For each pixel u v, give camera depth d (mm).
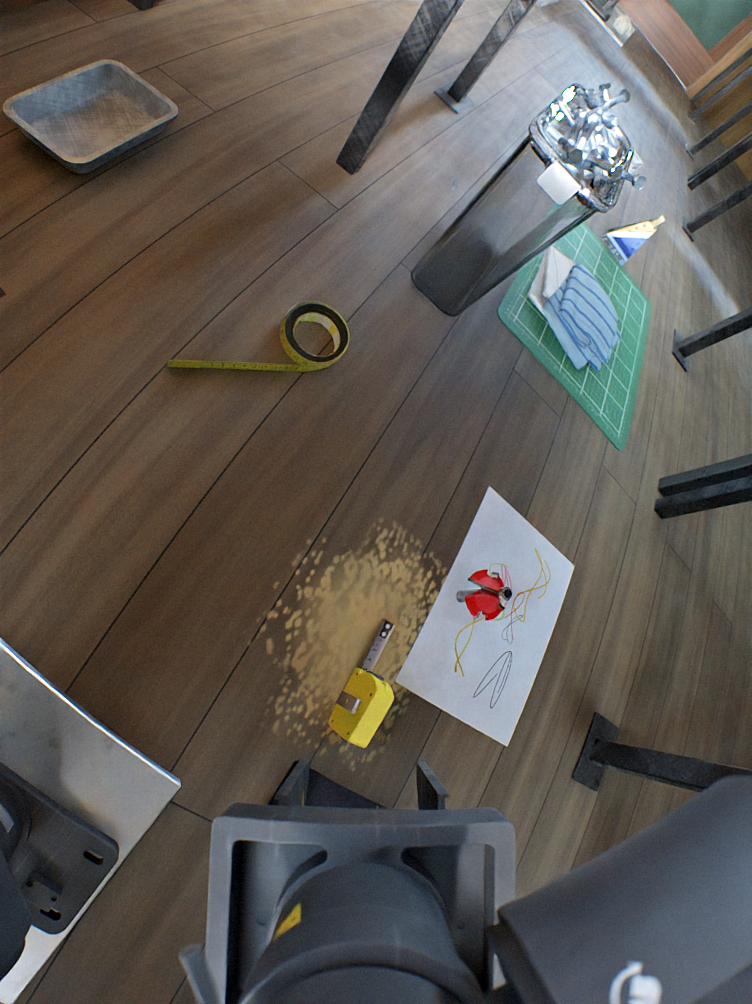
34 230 341
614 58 1416
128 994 249
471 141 691
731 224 1541
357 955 75
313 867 123
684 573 693
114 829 270
